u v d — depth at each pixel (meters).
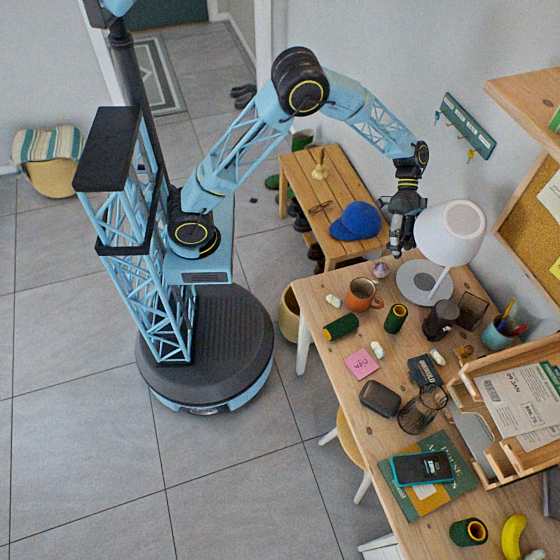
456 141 1.412
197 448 1.850
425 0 1.381
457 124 1.366
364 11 1.748
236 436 1.880
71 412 1.932
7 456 1.824
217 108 3.237
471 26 1.224
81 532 1.669
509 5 1.086
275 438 1.876
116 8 0.916
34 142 2.503
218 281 1.337
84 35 2.328
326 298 1.398
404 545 1.026
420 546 1.025
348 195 2.097
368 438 1.166
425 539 1.034
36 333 2.154
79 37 2.328
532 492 1.094
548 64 1.024
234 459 1.826
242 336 1.822
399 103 1.675
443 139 1.473
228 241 1.351
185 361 1.730
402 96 1.643
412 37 1.493
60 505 1.721
